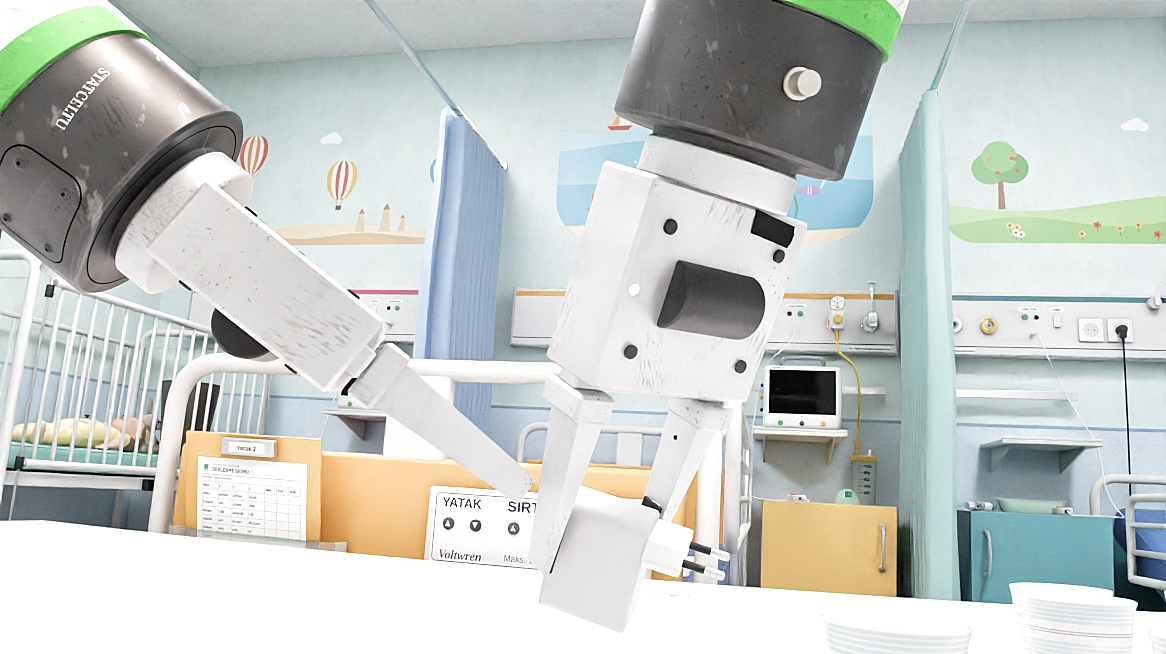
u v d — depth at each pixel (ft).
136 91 1.009
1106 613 1.159
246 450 3.875
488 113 12.046
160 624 1.667
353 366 1.037
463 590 2.585
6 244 9.903
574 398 1.092
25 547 2.746
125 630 1.575
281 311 1.017
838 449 10.053
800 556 8.510
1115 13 10.273
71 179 0.968
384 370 1.100
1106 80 10.236
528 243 11.489
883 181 10.600
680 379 1.151
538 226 11.509
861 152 10.738
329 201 12.327
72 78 0.976
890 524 8.384
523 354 11.175
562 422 1.138
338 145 12.497
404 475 3.916
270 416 11.810
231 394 10.442
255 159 12.779
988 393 9.623
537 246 11.451
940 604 2.912
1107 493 8.495
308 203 12.401
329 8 11.485
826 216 10.667
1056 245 9.974
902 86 10.800
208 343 12.287
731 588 3.117
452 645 1.701
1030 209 10.128
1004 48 10.606
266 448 3.852
